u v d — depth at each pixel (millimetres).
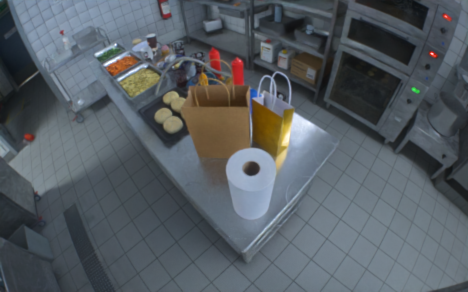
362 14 1252
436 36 877
